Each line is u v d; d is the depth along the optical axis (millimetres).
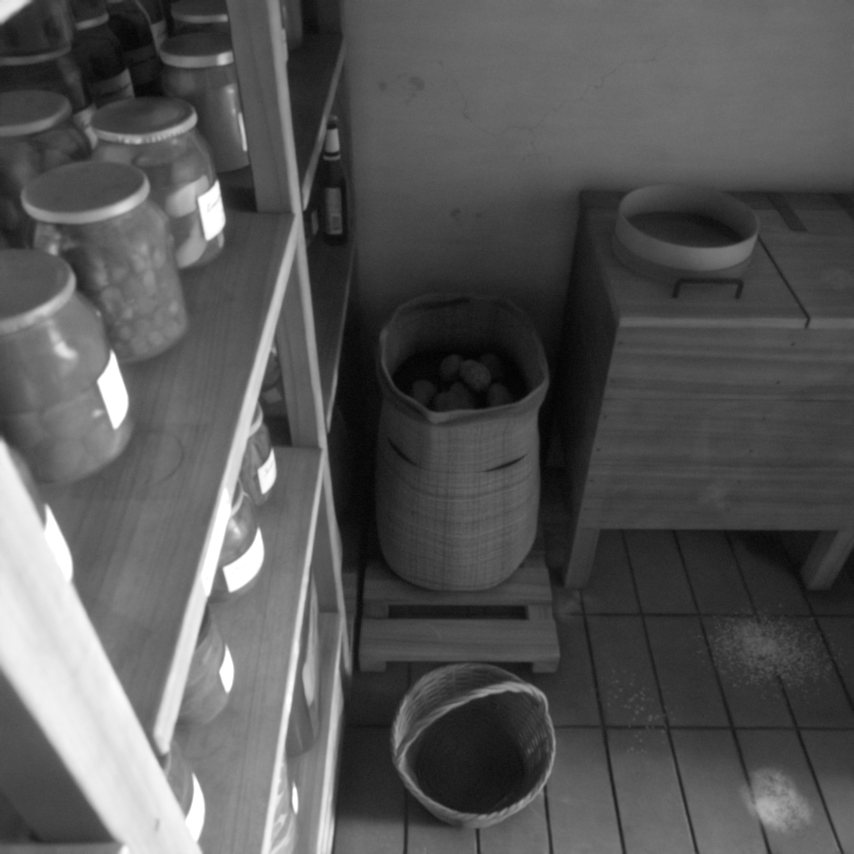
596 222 1445
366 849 1319
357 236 1590
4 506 264
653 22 1355
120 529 506
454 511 1430
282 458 1039
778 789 1399
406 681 1548
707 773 1420
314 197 1570
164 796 429
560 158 1516
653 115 1461
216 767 734
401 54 1390
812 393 1345
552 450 1948
